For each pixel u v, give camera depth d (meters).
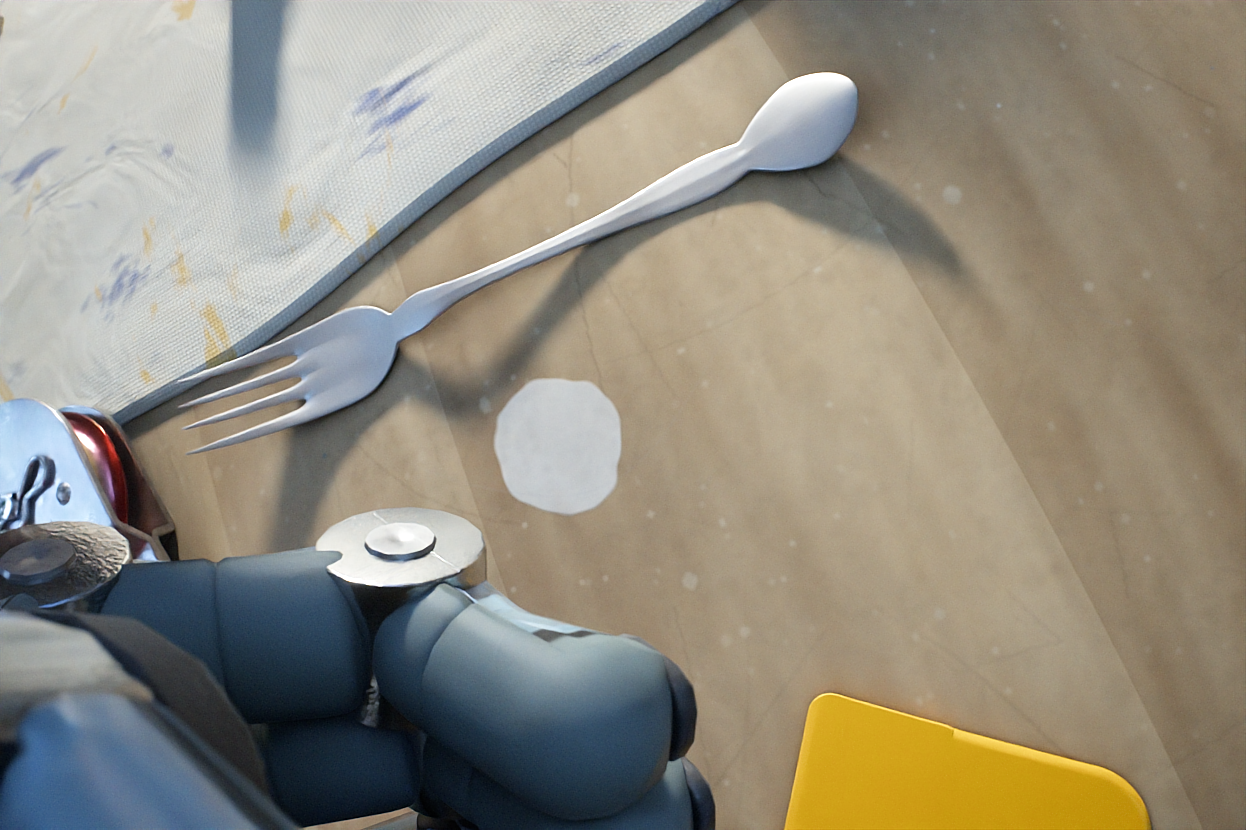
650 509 0.215
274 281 0.266
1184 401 0.177
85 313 0.300
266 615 0.075
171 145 0.297
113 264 0.298
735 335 0.214
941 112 0.205
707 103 0.226
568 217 0.235
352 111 0.267
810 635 0.197
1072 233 0.190
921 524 0.193
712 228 0.221
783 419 0.207
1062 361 0.187
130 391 0.283
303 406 0.252
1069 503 0.182
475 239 0.244
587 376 0.226
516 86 0.246
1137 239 0.185
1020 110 0.198
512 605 0.082
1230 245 0.177
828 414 0.204
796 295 0.211
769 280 0.213
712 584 0.207
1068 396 0.186
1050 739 0.176
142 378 0.281
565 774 0.066
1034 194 0.195
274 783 0.085
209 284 0.277
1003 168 0.198
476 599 0.080
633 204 0.228
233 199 0.280
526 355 0.233
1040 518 0.184
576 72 0.240
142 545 0.251
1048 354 0.189
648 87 0.233
